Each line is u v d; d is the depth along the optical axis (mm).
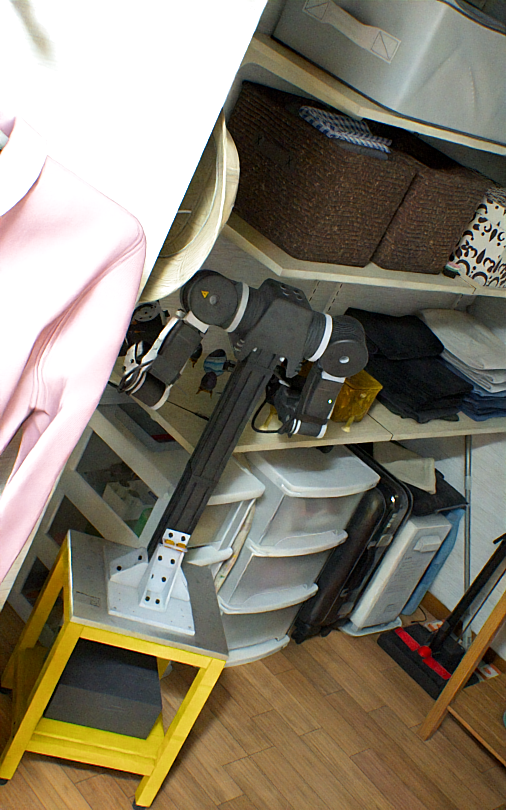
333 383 2494
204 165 1422
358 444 3884
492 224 3124
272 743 3185
